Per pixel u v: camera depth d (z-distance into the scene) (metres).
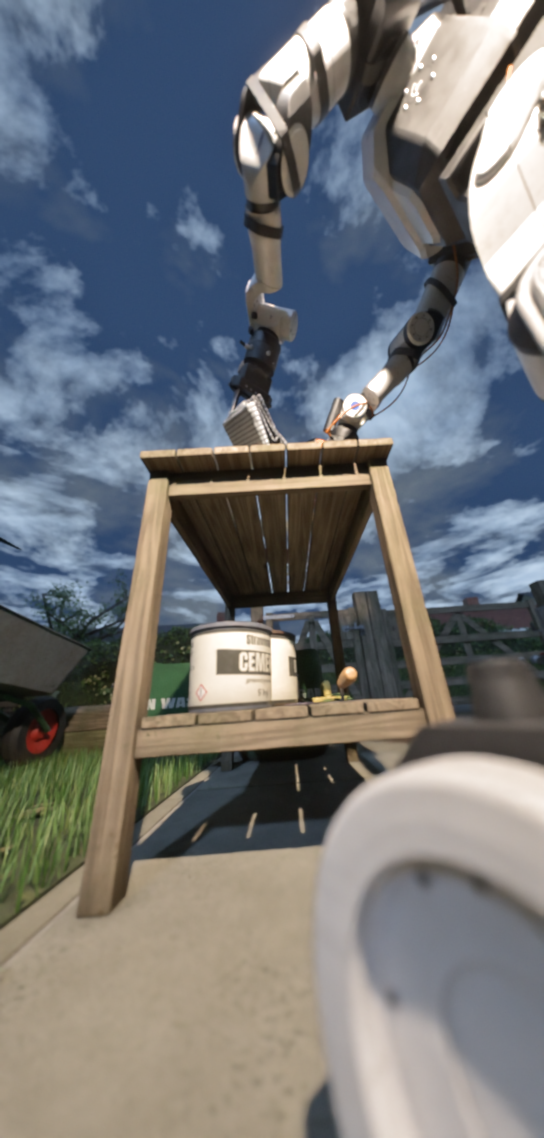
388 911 0.145
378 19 0.477
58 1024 0.240
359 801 0.152
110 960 0.298
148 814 0.714
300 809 0.677
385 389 0.823
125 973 0.282
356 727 0.455
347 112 0.580
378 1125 0.118
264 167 0.514
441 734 0.183
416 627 0.508
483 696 0.195
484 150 0.412
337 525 0.929
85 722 1.888
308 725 0.457
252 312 0.731
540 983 0.102
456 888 0.126
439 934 0.127
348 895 0.146
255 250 0.622
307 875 0.419
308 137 0.513
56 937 0.335
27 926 0.356
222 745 0.446
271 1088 0.190
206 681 0.567
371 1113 0.120
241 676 0.571
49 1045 0.225
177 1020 0.236
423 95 0.510
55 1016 0.246
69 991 0.268
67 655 1.450
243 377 0.748
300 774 1.001
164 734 0.453
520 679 0.188
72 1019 0.243
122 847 0.400
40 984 0.277
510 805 0.105
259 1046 0.214
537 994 0.103
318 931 0.156
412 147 0.529
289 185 0.531
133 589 0.541
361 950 0.144
